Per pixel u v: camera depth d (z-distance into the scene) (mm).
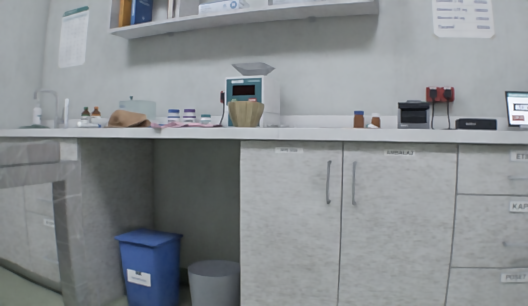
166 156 2271
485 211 1154
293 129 1345
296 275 1375
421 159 1223
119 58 2383
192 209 2221
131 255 1822
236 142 2116
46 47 2649
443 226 1202
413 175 1233
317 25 1949
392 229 1259
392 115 1838
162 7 2264
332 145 1321
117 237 1833
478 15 1675
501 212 1135
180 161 2239
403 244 1247
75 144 1727
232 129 1422
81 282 396
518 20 1605
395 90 1830
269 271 1410
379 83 1855
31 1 2460
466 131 1154
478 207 1162
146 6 2210
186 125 1587
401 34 1810
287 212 1381
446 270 1198
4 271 2056
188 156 2220
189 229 2232
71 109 2546
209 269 1870
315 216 1347
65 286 389
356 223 1300
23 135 1852
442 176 1201
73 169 392
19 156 320
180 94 2229
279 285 1398
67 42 2558
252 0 2065
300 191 1363
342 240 1317
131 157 2099
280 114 2028
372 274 1284
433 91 1701
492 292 1142
